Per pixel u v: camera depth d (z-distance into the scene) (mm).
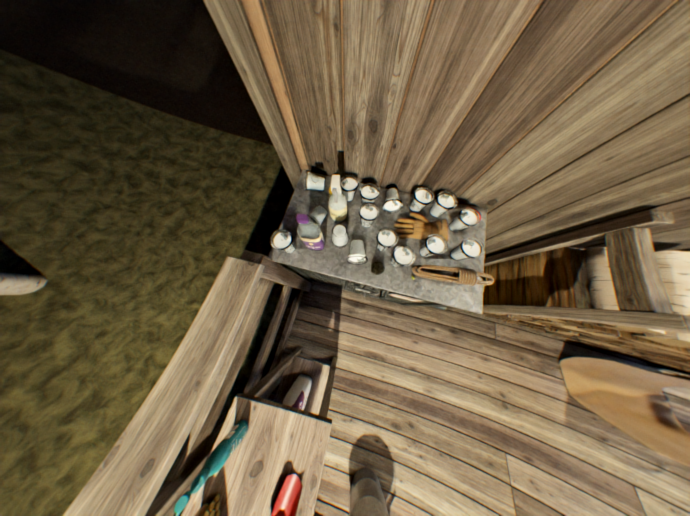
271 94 555
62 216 1706
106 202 1754
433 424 1285
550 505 1220
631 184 618
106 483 465
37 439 1305
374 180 800
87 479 1249
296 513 567
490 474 1243
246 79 542
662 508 1253
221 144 1982
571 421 1323
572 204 708
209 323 549
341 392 1325
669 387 1403
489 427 1292
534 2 359
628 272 648
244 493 577
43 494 1245
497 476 1234
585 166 576
